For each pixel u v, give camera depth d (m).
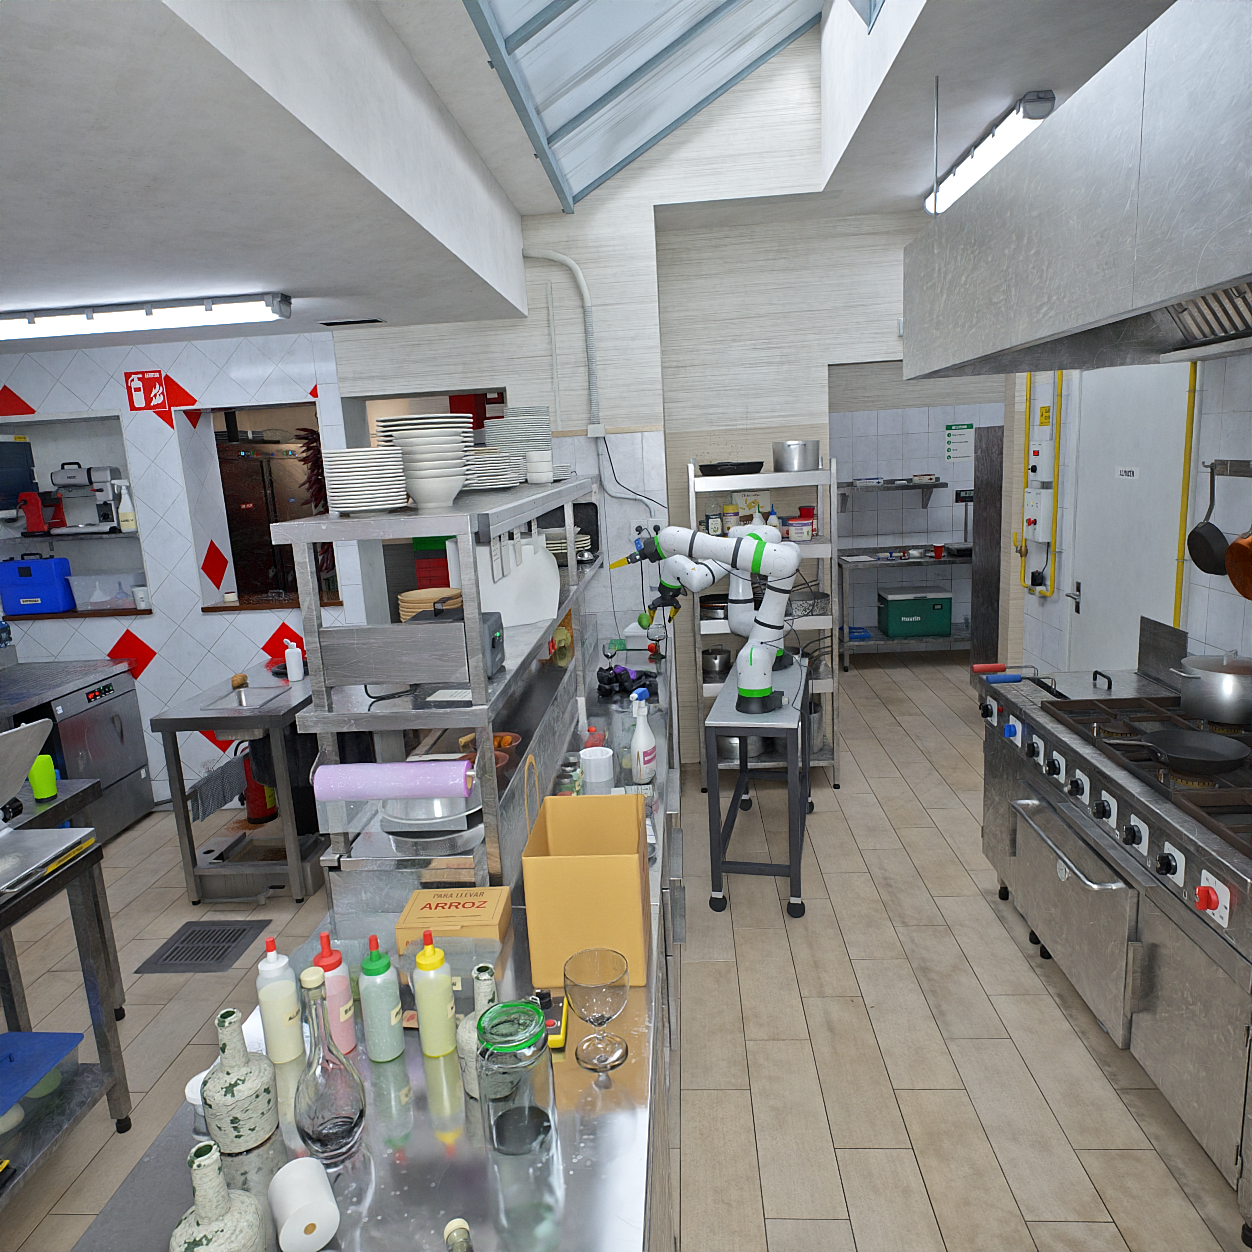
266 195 2.116
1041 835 2.618
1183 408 3.195
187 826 3.673
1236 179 1.241
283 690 3.873
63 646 4.670
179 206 2.163
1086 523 4.003
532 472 2.901
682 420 4.710
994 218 2.172
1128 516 3.623
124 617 4.615
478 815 1.998
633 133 3.757
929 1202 2.084
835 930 3.257
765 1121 2.361
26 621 4.657
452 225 2.806
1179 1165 2.147
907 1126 2.316
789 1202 2.106
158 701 4.696
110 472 4.572
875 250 4.479
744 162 3.981
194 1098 1.270
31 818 2.561
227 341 4.296
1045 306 1.895
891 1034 2.674
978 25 2.449
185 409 4.401
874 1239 1.996
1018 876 2.982
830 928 3.273
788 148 3.958
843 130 3.439
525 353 4.211
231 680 4.053
